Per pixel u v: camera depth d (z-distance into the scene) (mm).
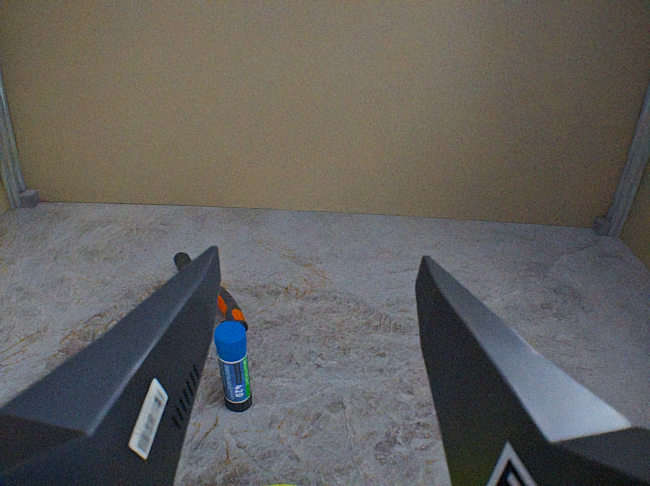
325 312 484
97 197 666
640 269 607
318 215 682
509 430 58
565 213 705
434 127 620
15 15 489
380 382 400
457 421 76
